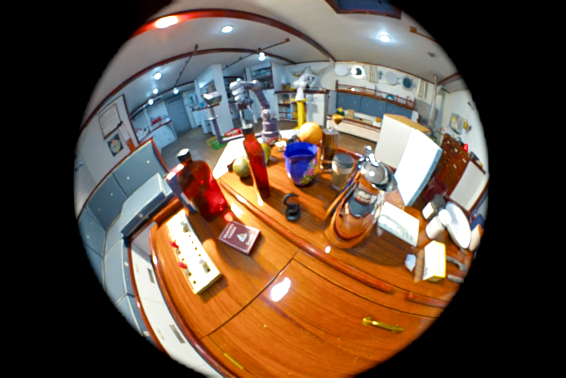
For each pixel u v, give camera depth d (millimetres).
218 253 263
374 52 1110
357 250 237
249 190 427
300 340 107
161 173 1066
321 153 435
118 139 747
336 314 140
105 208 453
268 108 686
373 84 1910
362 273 179
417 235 209
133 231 605
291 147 400
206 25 513
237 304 171
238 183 460
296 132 1114
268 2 371
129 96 879
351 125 2341
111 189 538
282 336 117
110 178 518
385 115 1246
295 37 1250
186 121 5025
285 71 3084
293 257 251
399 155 1247
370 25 460
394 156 1333
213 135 3499
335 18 563
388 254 206
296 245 272
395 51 744
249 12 499
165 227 314
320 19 652
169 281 181
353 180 195
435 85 641
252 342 103
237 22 656
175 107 4233
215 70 2162
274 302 177
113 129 599
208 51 1183
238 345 93
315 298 175
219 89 2522
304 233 294
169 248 257
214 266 216
